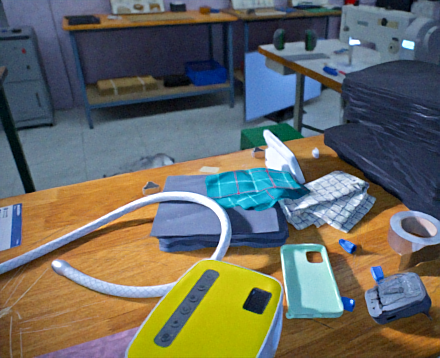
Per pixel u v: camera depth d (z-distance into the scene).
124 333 0.502
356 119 0.907
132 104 3.509
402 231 0.642
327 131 1.014
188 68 3.428
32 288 0.575
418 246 0.617
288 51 2.093
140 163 1.954
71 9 3.110
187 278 0.491
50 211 0.751
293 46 2.217
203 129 2.996
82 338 0.499
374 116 0.852
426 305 0.494
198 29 3.617
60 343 0.493
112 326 0.516
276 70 2.111
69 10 3.108
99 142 2.774
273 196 0.720
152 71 3.601
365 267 0.618
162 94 3.123
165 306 0.449
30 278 0.593
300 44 2.271
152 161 1.960
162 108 3.417
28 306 0.545
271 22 3.902
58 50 3.196
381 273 0.588
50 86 3.285
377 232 0.698
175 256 0.639
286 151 0.803
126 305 0.547
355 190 0.764
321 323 0.521
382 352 0.483
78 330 0.510
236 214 0.686
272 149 0.889
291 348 0.488
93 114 3.276
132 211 0.752
